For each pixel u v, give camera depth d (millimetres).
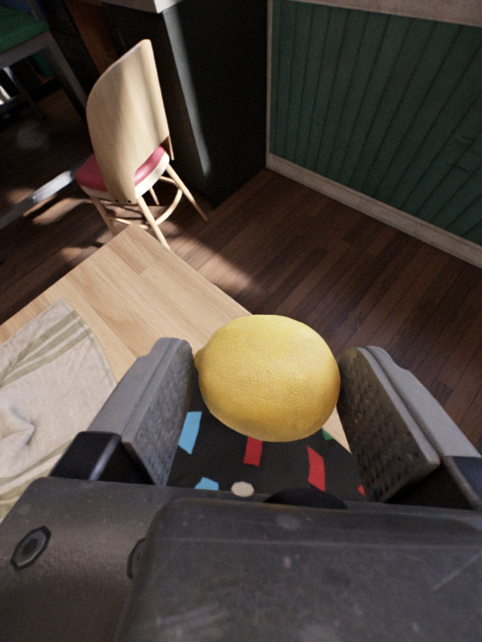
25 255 1631
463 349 1069
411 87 919
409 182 1164
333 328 1176
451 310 1148
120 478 53
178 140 1297
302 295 1270
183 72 962
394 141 1084
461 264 1242
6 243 1703
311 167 1481
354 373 84
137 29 933
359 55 955
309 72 1117
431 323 1133
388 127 1064
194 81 1014
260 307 1269
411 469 54
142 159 932
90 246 1598
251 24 1046
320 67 1074
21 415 289
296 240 1426
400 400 63
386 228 1389
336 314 1205
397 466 59
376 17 851
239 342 88
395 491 60
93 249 1583
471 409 971
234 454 249
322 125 1251
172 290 344
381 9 828
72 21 1191
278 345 84
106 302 348
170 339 86
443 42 790
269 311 1253
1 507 248
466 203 1067
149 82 799
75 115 2377
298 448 244
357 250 1349
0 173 2091
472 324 1110
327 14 933
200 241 1507
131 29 957
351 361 87
